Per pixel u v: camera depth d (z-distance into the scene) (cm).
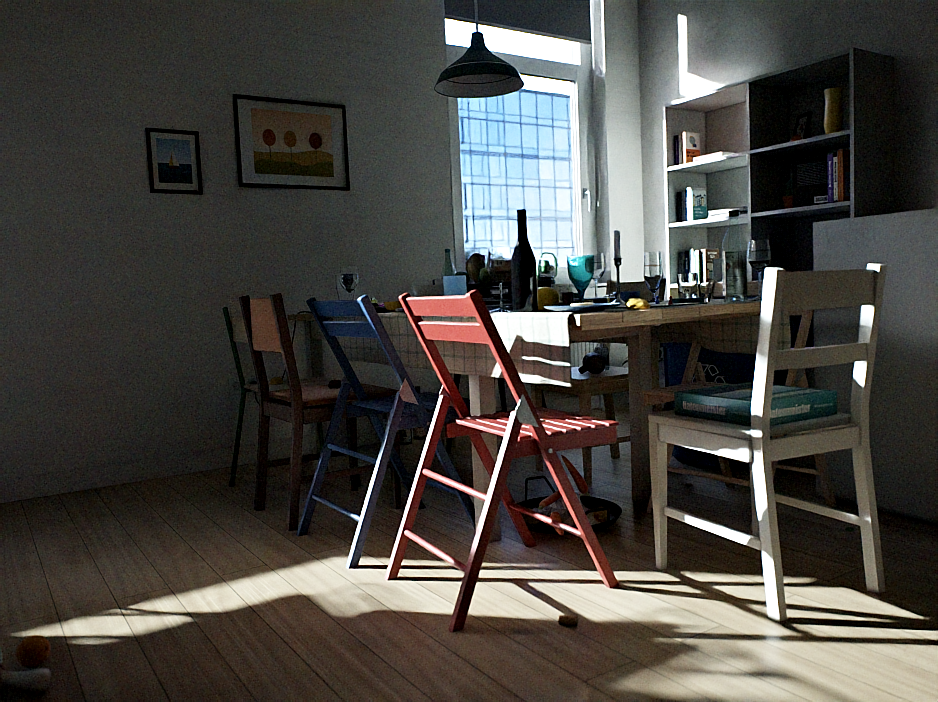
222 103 380.1
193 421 378.8
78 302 349.0
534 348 209.6
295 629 193.0
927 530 245.8
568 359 199.2
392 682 164.4
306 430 411.0
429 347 226.1
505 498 241.0
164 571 239.4
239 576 232.1
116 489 350.3
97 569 244.0
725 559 228.2
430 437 227.7
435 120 446.3
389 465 296.0
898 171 393.2
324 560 242.9
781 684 156.6
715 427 198.0
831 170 390.2
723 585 208.8
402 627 191.4
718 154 446.0
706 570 220.2
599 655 172.3
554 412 232.9
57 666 178.7
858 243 263.5
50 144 340.3
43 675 166.4
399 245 436.9
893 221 252.0
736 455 191.5
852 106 371.8
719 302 246.9
